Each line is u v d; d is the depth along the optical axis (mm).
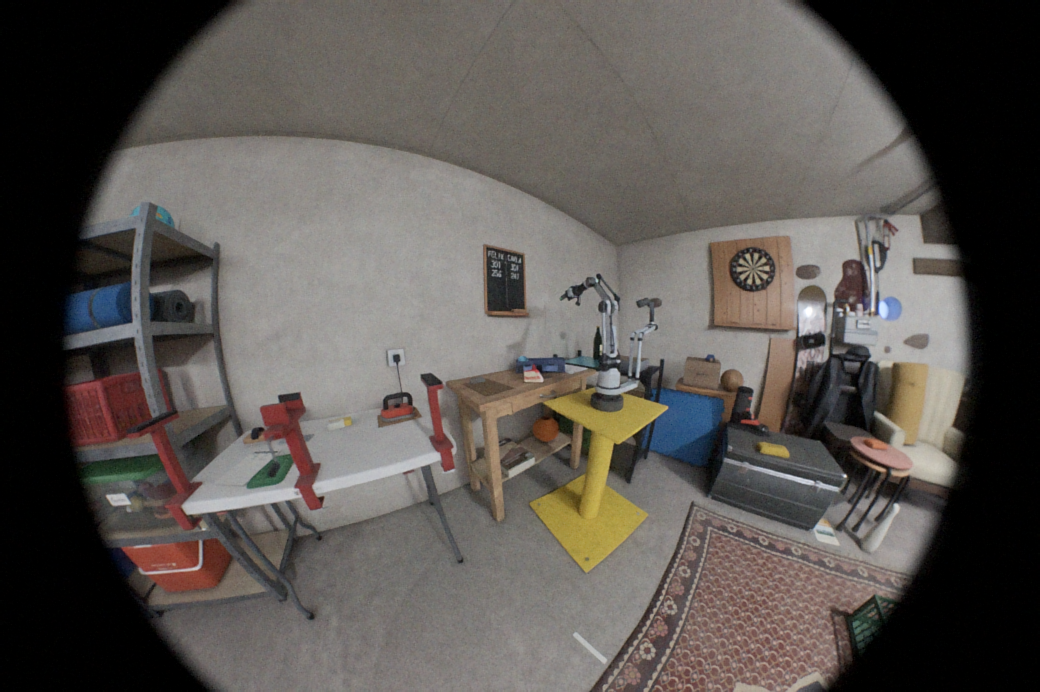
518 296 1399
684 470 1147
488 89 463
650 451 1480
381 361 900
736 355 1407
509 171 1070
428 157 847
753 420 811
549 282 1594
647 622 324
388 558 632
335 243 672
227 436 380
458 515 993
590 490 895
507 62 340
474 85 436
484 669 235
